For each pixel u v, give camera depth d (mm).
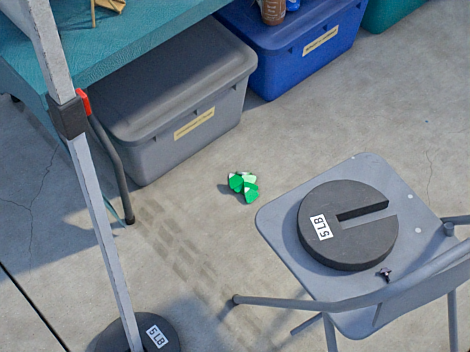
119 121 2092
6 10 1670
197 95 2137
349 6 2364
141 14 1696
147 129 2065
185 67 2207
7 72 1700
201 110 2215
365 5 2491
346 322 1560
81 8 1709
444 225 1674
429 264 1262
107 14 1697
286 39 2265
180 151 2306
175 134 2207
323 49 2504
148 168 2241
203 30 2298
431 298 1392
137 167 2205
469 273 1401
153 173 2285
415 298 1352
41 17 1008
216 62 2218
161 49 2252
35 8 992
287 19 2321
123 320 1794
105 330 1998
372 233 1642
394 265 1636
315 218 1666
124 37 1654
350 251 1616
